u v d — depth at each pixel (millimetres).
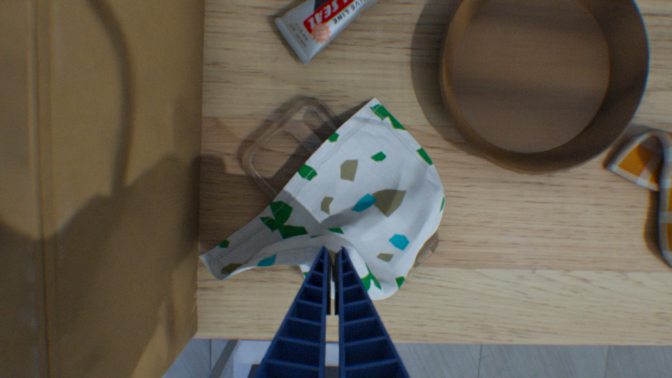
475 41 240
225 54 242
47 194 116
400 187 238
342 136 237
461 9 222
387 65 246
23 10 103
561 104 247
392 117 249
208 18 239
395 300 267
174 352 225
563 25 240
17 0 103
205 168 251
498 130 248
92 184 137
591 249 267
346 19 228
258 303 265
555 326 274
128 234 165
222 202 254
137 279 175
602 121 243
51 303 120
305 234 244
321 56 244
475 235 263
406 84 248
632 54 233
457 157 255
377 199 237
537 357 1148
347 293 149
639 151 251
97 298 145
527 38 241
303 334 134
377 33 243
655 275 271
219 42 241
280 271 262
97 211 141
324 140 251
